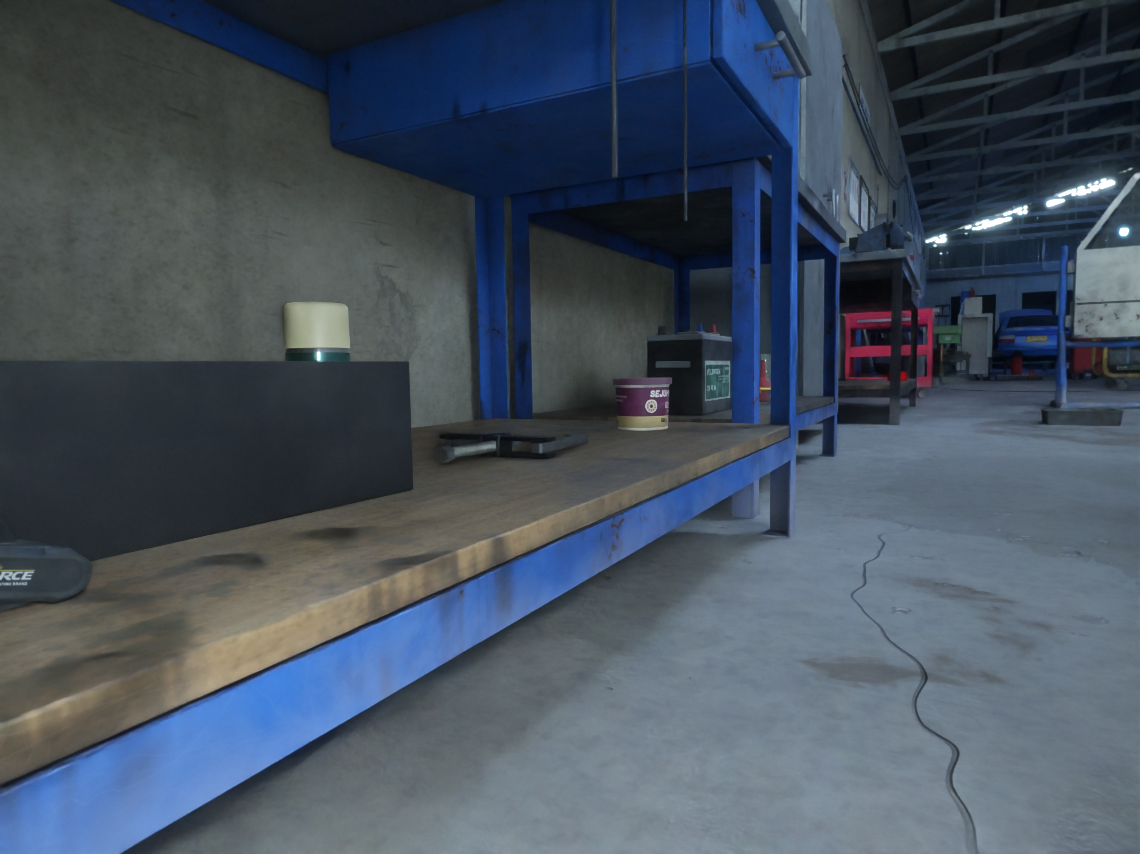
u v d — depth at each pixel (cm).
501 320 157.8
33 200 83.5
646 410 121.9
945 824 48.0
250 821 49.6
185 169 99.8
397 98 108.8
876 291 439.7
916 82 1037.6
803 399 224.8
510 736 60.5
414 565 39.5
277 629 31.3
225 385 48.5
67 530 40.4
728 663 74.6
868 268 360.8
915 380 504.1
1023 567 107.6
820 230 207.4
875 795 51.3
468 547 43.6
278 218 113.6
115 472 42.5
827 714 63.4
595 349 214.3
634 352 240.3
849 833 47.2
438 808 50.7
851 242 381.3
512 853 45.8
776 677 71.1
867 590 97.9
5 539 33.1
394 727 62.3
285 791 53.1
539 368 185.7
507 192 147.6
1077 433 304.8
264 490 51.3
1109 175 1532.5
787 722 62.1
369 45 110.5
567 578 53.9
